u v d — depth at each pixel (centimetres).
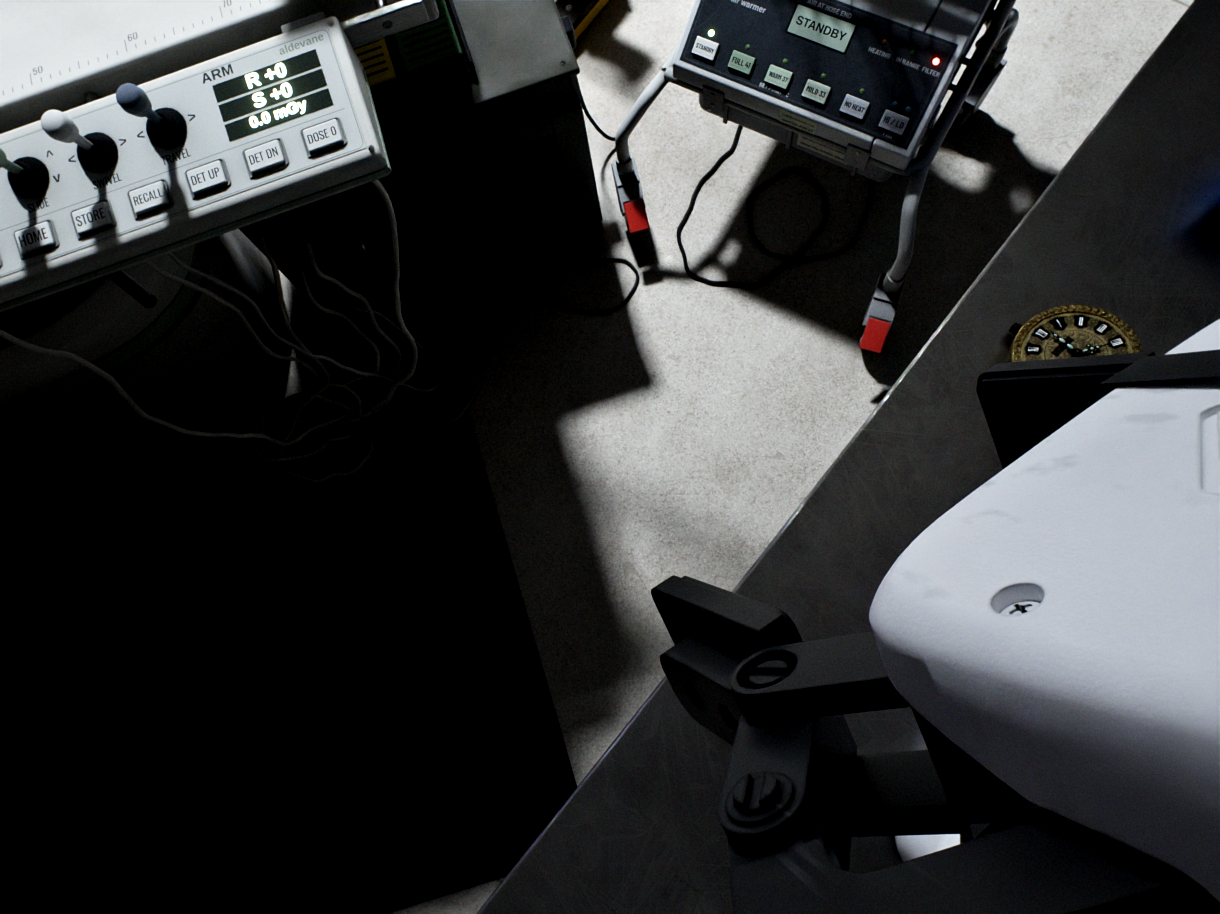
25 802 144.5
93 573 153.0
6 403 126.8
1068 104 154.4
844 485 56.3
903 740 52.2
